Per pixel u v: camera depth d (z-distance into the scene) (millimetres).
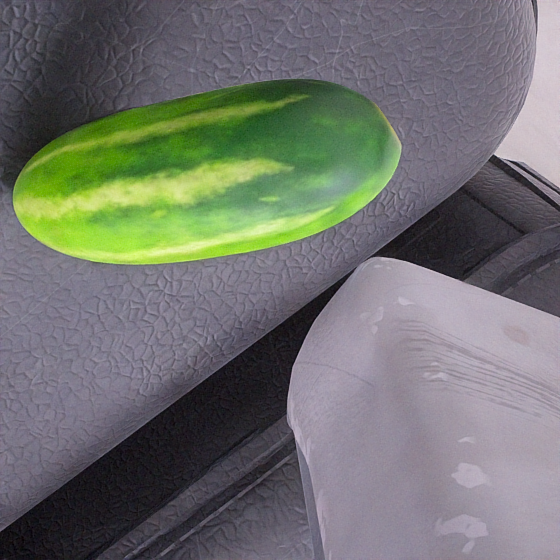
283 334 279
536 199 286
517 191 288
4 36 192
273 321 247
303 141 174
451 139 243
